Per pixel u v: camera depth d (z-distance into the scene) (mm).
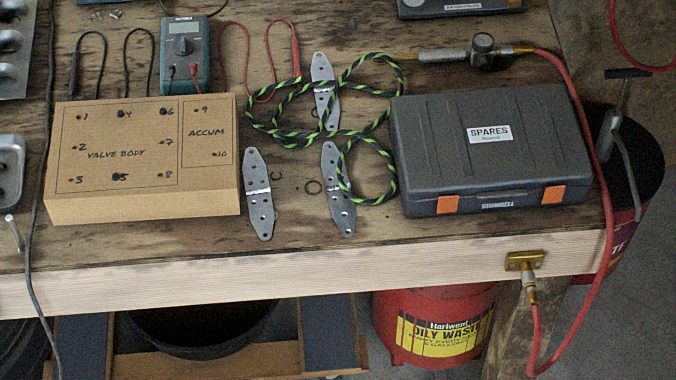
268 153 1691
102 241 1586
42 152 1695
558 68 1793
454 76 1795
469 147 1601
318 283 1668
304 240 1585
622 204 2302
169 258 1568
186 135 1625
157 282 1622
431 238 1588
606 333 2515
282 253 1589
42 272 1571
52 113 1748
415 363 2370
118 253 1572
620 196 2314
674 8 2327
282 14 1893
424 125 1627
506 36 1854
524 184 1564
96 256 1569
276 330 2526
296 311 2558
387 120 1733
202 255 1570
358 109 1749
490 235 1595
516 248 1636
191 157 1598
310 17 1887
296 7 1904
